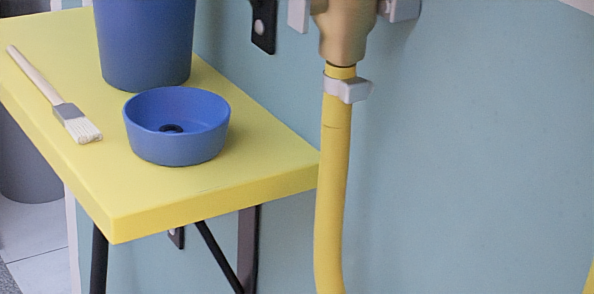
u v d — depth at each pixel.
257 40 0.604
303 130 0.590
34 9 2.469
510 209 0.443
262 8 0.590
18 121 0.618
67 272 2.006
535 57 0.408
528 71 0.414
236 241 0.710
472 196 0.465
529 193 0.430
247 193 0.543
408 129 0.497
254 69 0.627
